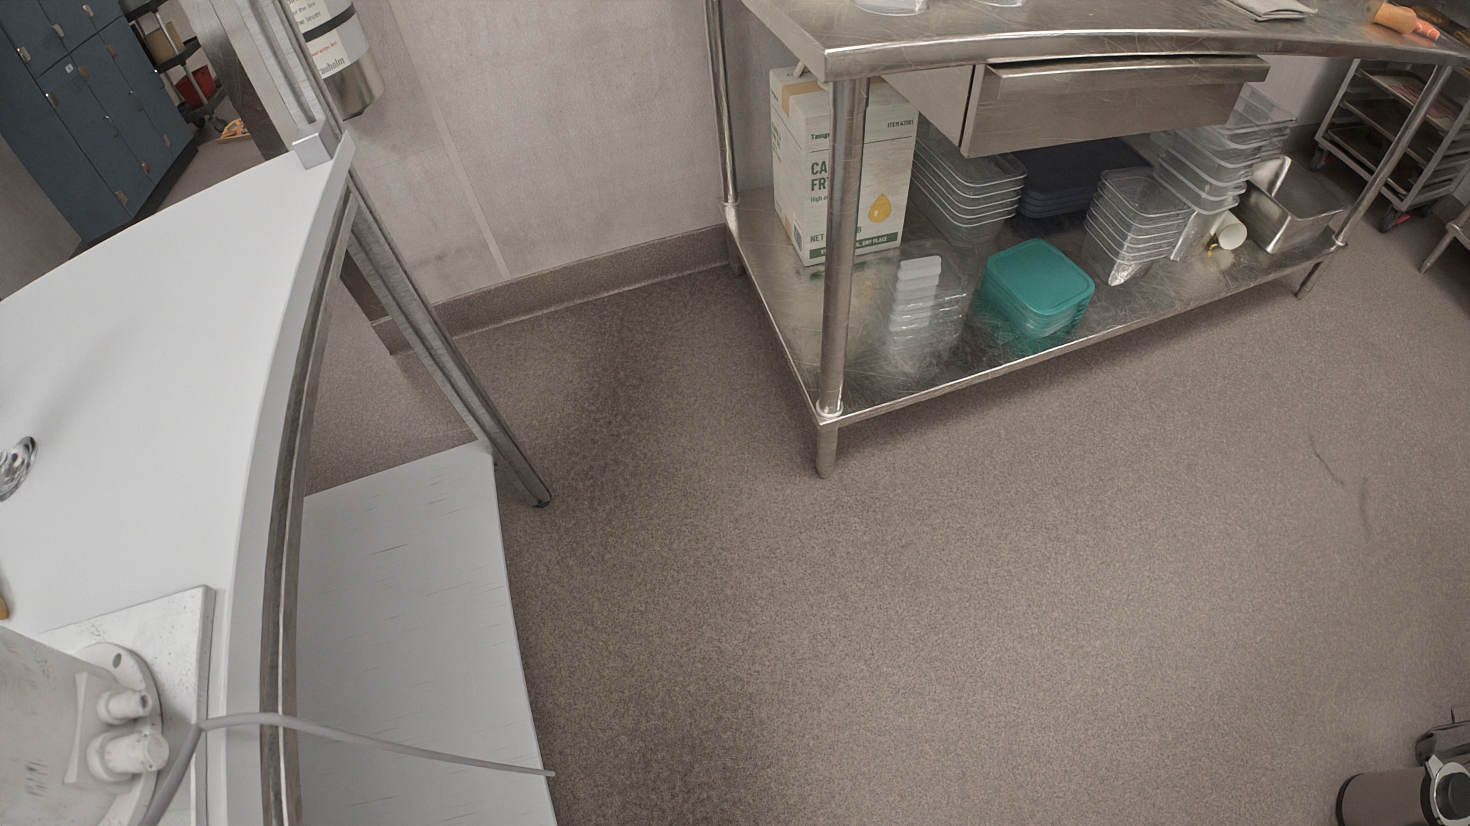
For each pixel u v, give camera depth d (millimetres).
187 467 309
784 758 924
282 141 1004
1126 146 1496
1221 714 886
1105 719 917
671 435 1346
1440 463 1148
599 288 1619
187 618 235
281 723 215
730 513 1223
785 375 1440
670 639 1063
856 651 1037
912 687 990
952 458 1281
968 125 664
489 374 1477
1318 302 1546
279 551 333
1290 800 758
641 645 1056
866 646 1042
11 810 112
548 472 1294
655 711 979
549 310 1608
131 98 2063
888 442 1314
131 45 2036
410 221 1272
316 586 882
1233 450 1243
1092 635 1018
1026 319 1141
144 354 381
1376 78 1638
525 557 1168
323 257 506
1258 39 641
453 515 974
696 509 1231
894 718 957
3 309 459
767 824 854
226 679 228
